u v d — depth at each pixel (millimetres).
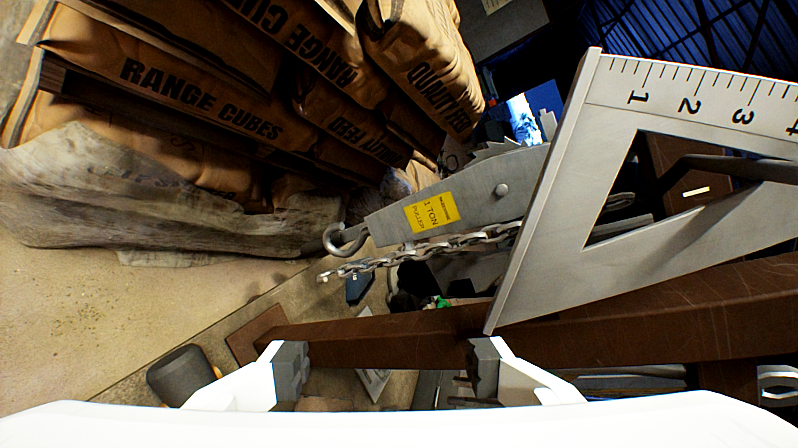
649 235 136
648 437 53
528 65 10773
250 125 724
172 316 930
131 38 456
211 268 1087
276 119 736
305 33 512
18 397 589
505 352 100
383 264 333
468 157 6127
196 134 764
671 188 170
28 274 670
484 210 275
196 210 1086
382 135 897
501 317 185
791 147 103
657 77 118
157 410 64
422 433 58
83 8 362
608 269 148
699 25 3788
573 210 148
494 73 10217
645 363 168
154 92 558
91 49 449
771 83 101
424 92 700
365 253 703
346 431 59
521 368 90
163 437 55
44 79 492
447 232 299
